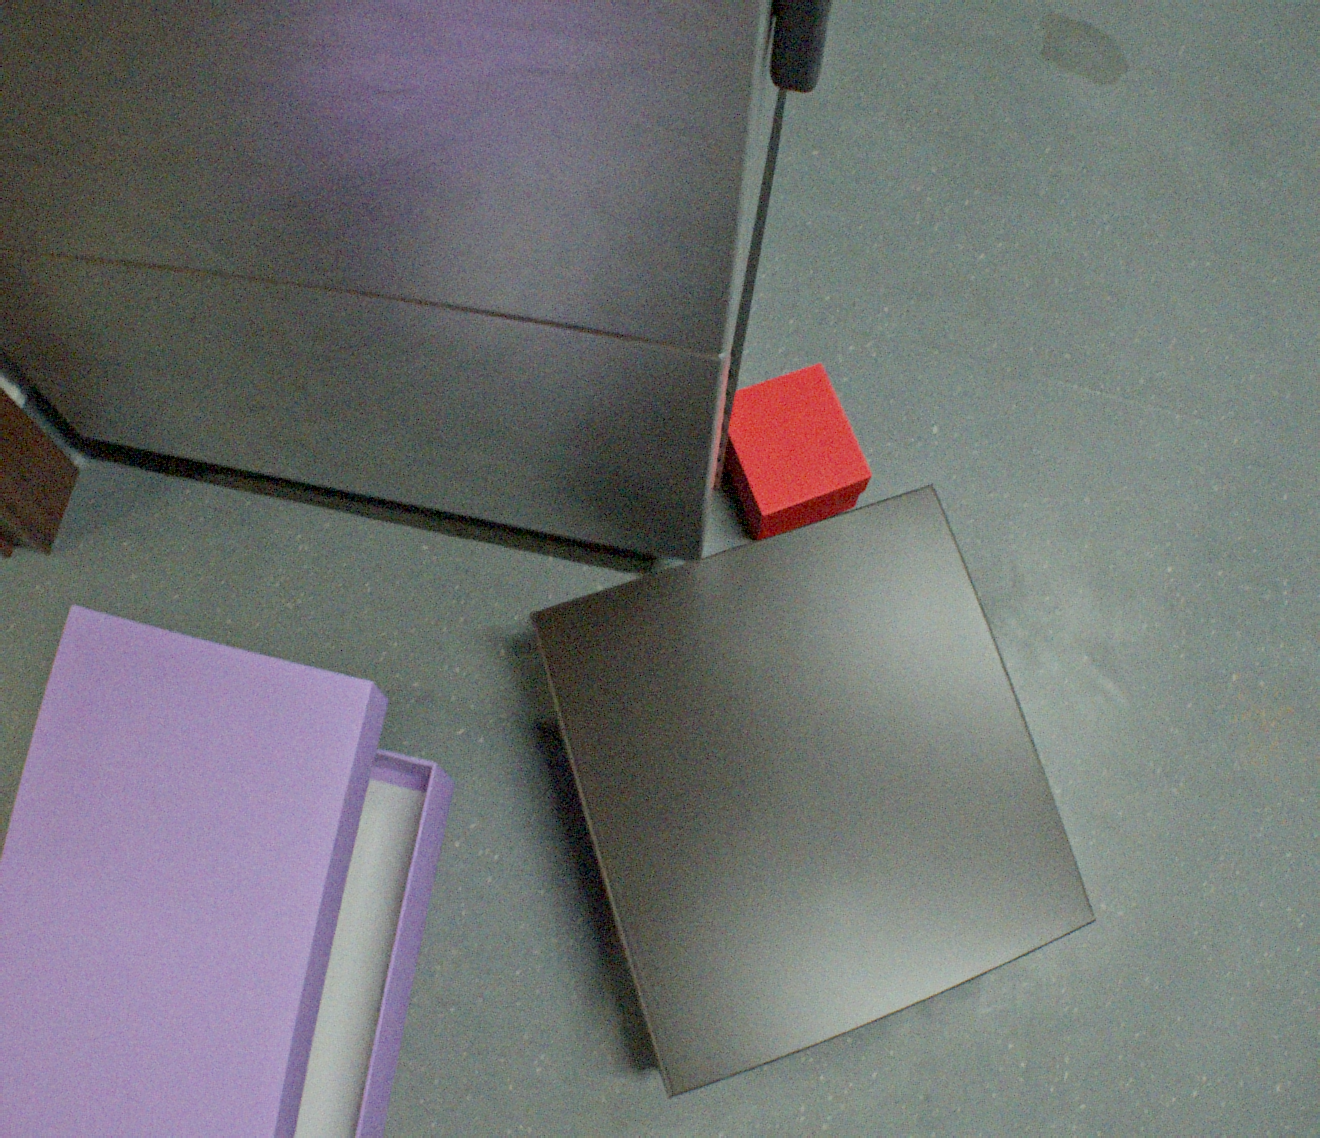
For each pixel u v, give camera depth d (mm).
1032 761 665
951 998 709
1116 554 830
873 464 856
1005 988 711
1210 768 766
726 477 850
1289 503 849
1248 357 902
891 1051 696
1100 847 746
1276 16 1096
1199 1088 677
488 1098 684
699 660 688
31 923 468
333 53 363
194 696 513
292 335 573
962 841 647
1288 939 715
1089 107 1008
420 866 691
